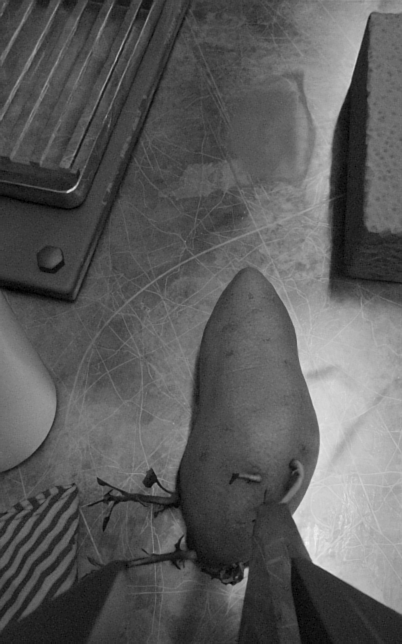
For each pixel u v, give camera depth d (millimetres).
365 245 240
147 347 257
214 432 194
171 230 283
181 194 292
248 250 277
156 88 324
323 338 257
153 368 253
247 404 194
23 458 231
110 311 265
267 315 217
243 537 188
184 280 271
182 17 341
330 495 228
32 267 262
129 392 248
